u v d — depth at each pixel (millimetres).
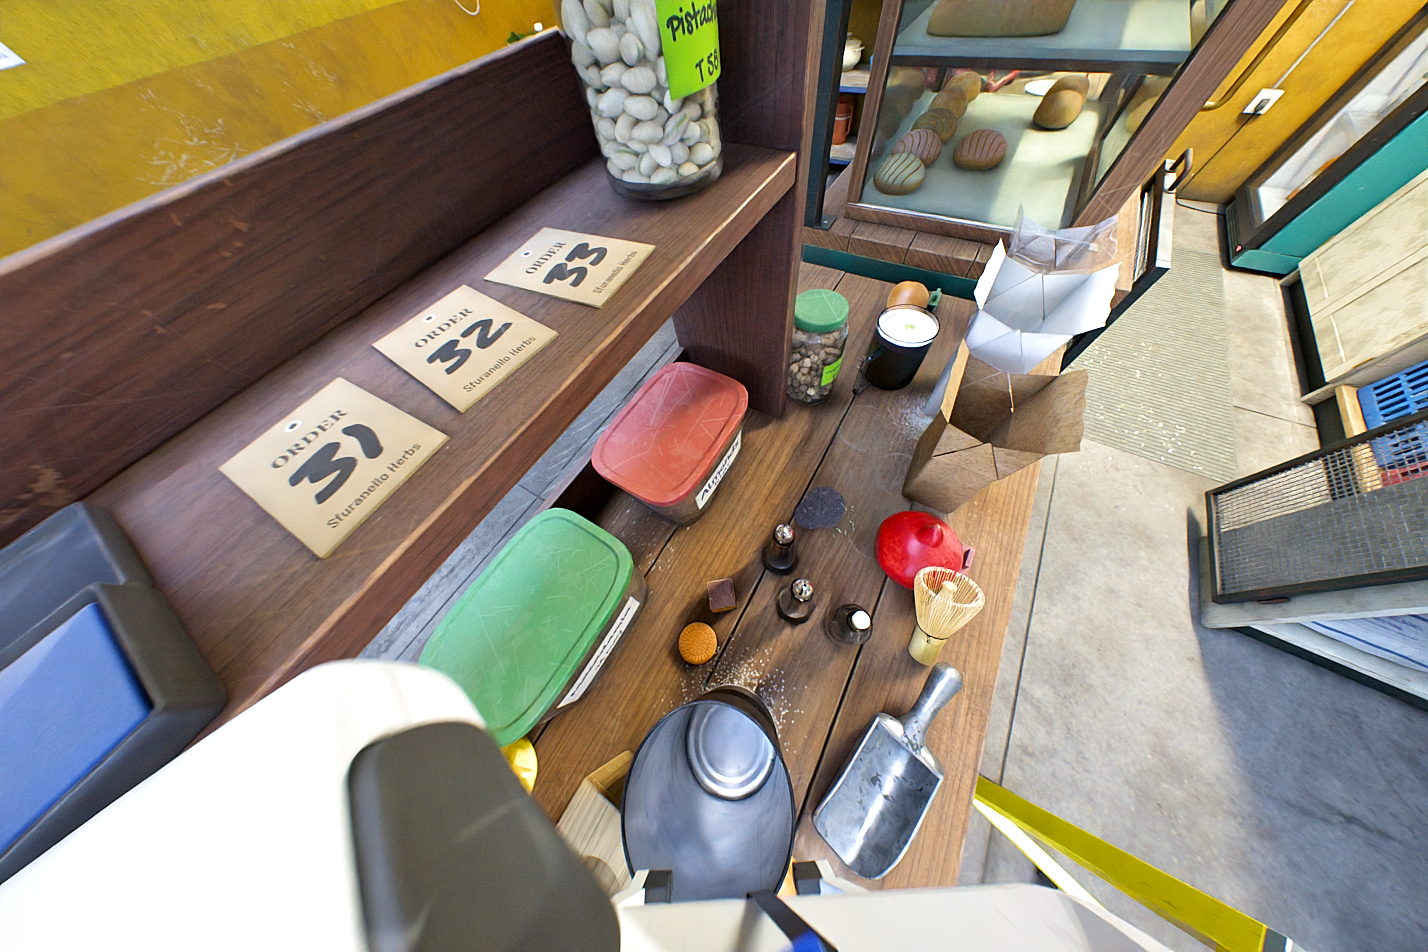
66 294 140
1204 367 1537
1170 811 901
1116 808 912
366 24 1719
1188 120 460
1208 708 990
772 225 328
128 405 162
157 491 160
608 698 405
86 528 150
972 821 925
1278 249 1678
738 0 224
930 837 327
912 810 316
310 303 197
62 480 156
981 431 468
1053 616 1133
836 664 400
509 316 197
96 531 142
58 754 97
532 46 235
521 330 190
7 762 98
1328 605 848
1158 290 1789
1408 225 1323
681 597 452
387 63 1823
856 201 725
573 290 204
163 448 174
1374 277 1349
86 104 1273
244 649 121
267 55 1532
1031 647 1098
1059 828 506
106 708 102
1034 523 1281
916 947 84
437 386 174
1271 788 904
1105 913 88
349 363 193
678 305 221
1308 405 1409
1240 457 1330
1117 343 1646
